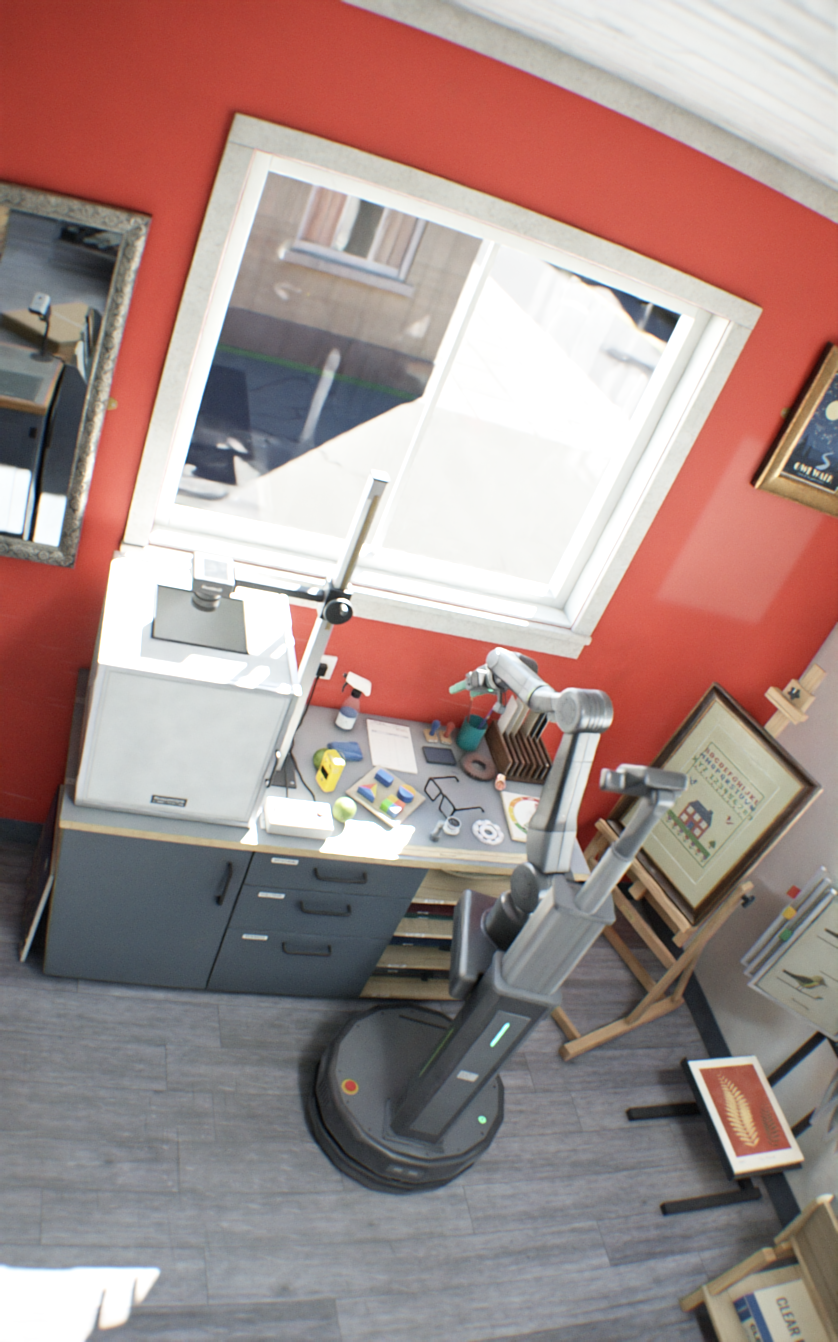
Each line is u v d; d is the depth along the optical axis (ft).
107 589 7.822
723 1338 7.367
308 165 6.326
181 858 7.685
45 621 8.257
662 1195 9.060
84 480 7.392
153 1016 8.826
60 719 8.974
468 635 9.293
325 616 7.354
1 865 9.538
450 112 6.266
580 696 6.689
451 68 6.061
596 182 6.788
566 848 7.007
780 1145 8.759
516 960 6.480
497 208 6.733
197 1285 6.833
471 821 8.916
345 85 6.010
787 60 3.047
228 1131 8.122
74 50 5.474
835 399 8.374
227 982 8.922
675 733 10.001
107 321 6.658
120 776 7.190
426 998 9.907
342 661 9.239
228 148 6.081
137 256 6.385
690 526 9.056
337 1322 6.969
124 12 5.394
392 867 8.278
